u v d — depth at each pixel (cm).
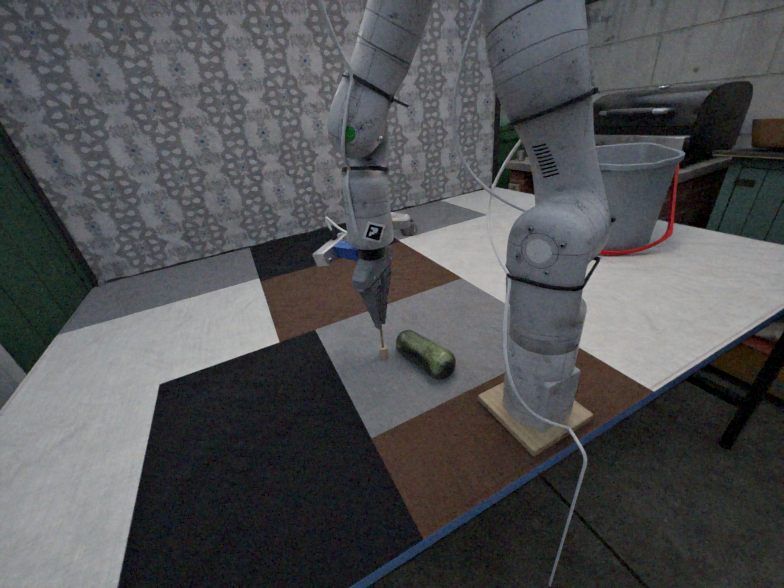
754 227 118.8
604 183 89.7
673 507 103.4
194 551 41.4
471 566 96.1
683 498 105.3
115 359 79.8
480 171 179.4
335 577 37.5
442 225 138.6
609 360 61.7
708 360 60.8
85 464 54.5
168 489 49.0
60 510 48.0
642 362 60.3
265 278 111.5
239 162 128.4
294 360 71.9
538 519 104.7
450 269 102.0
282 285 105.3
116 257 123.0
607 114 141.1
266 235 144.1
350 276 105.5
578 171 37.3
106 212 116.5
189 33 107.4
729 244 96.0
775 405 129.9
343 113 40.2
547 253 36.0
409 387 61.3
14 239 117.1
